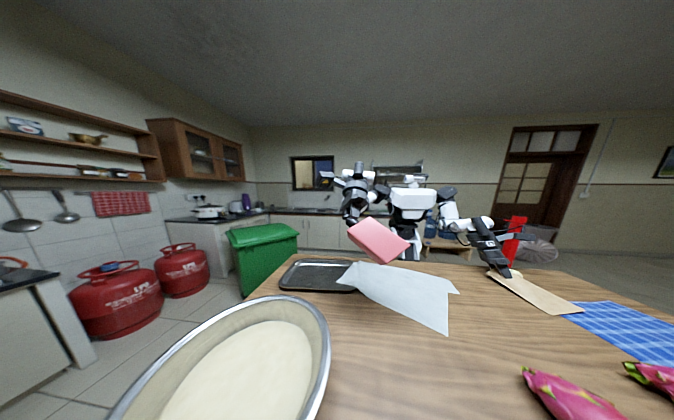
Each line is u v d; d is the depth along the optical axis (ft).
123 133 3.845
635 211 6.809
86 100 3.311
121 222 3.865
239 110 6.424
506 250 4.458
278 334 0.949
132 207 3.955
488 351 0.958
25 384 2.032
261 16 2.947
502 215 8.119
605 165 6.554
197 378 0.720
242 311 0.995
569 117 6.326
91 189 3.410
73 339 2.344
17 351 1.974
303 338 0.923
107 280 2.877
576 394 0.629
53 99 2.958
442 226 2.715
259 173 8.638
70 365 2.449
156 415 0.592
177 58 3.913
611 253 7.298
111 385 2.260
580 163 6.653
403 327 1.121
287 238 4.044
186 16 2.962
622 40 3.327
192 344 0.787
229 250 5.181
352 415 0.678
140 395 0.577
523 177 7.586
